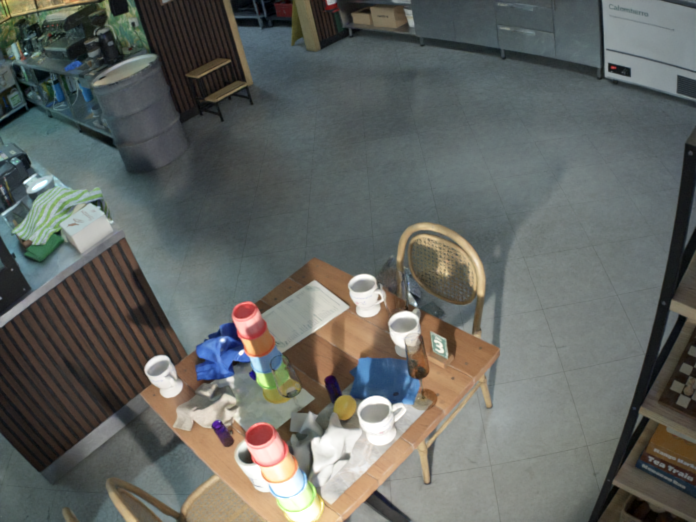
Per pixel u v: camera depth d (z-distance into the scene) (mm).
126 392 2558
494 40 5056
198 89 5403
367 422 1389
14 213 2631
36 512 2224
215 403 1617
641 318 2506
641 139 3706
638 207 3140
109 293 2341
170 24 4917
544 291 2789
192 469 2351
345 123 4663
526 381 2395
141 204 4297
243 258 3486
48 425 2269
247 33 7600
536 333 2592
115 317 2389
